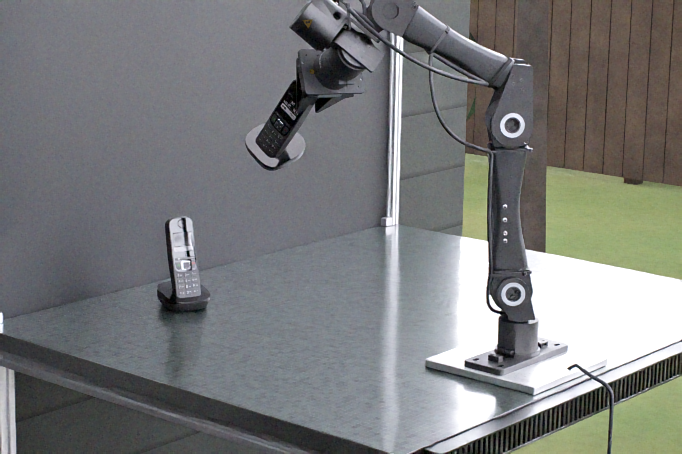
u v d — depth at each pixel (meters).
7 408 2.856
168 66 3.070
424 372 2.613
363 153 3.545
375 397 2.489
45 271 2.921
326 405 2.450
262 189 3.319
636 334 2.840
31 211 2.875
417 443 2.299
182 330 2.816
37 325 2.831
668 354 2.739
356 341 2.771
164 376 2.571
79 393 3.318
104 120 2.971
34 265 2.899
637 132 10.543
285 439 2.389
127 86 3.000
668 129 10.399
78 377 2.686
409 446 2.287
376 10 2.491
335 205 3.501
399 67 3.564
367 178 3.569
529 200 8.091
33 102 2.842
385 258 3.337
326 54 2.545
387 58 3.557
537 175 8.083
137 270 3.091
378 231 3.572
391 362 2.661
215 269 3.227
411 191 4.073
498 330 2.633
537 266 3.294
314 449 2.354
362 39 2.514
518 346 2.612
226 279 3.154
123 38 2.975
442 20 4.063
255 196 3.306
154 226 3.106
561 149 10.924
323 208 3.472
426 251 3.401
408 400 2.478
